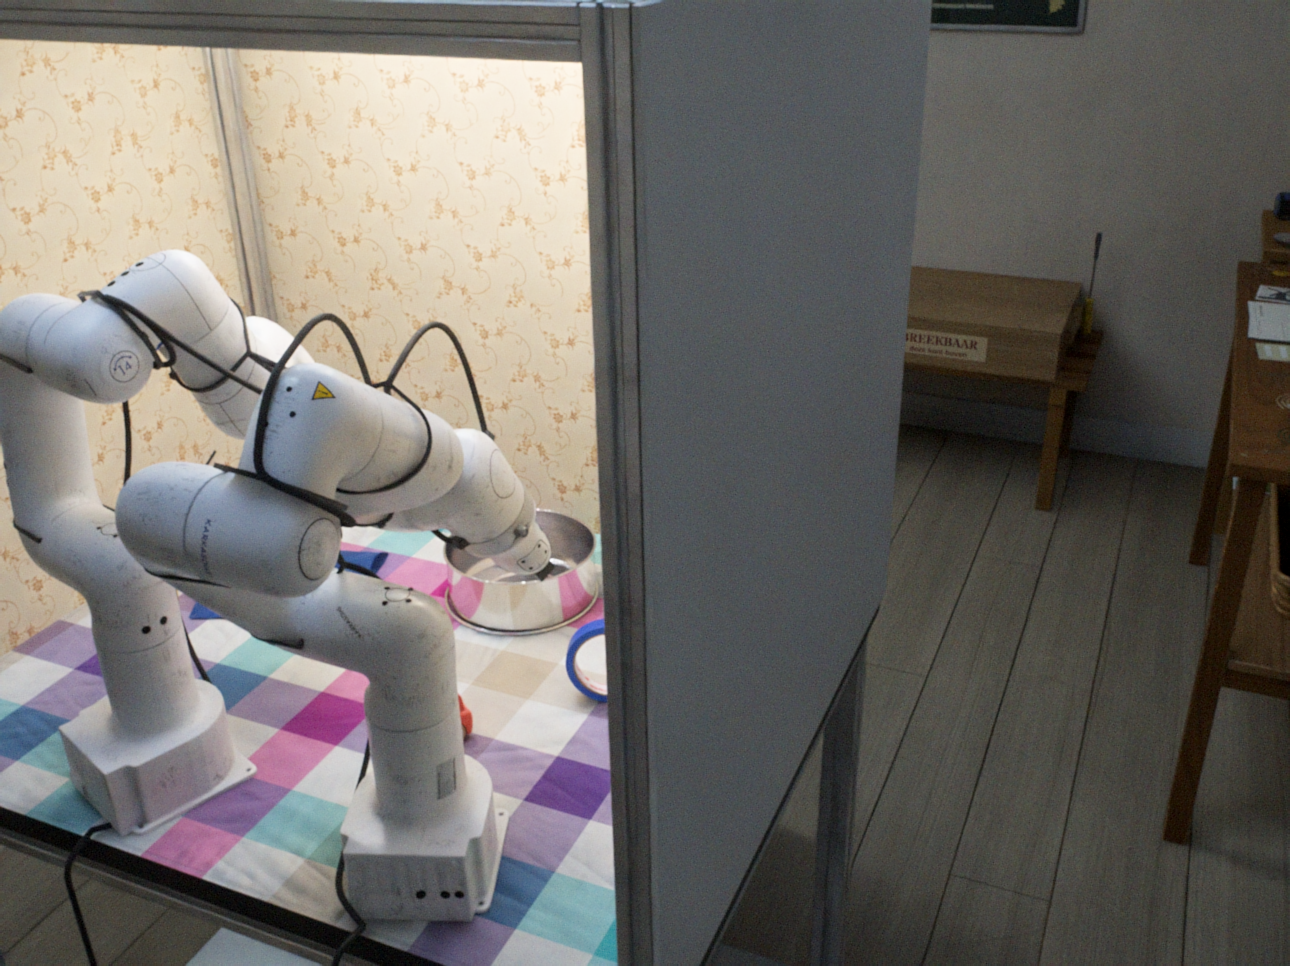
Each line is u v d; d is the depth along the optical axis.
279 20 0.722
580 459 1.651
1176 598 3.117
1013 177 3.657
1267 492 2.713
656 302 0.707
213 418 1.180
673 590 0.814
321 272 1.696
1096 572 3.238
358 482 0.908
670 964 0.948
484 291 1.601
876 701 2.763
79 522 1.146
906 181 1.266
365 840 1.059
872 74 1.069
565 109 1.448
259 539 0.823
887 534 1.491
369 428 0.878
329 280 1.696
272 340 1.206
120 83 1.478
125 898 2.277
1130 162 3.511
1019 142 3.609
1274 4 3.213
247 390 1.162
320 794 1.226
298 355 1.235
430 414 0.979
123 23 0.769
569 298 1.554
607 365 0.722
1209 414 3.712
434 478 0.966
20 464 1.151
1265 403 2.198
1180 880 2.262
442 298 1.632
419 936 1.060
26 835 1.224
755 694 1.048
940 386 4.020
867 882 2.275
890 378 1.354
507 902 1.093
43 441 1.154
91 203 1.468
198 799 1.214
